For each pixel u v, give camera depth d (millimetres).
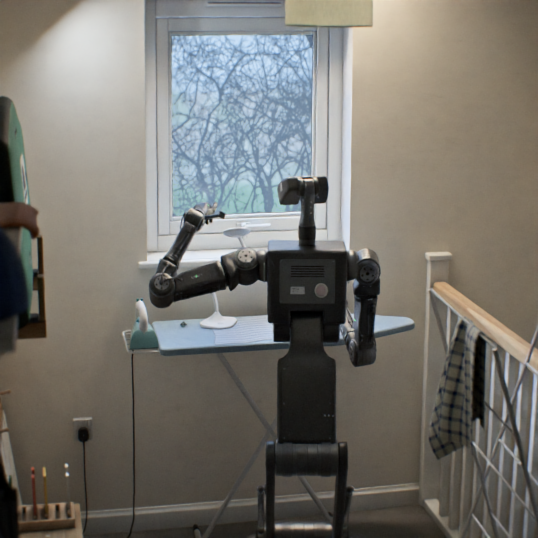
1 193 2687
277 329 3956
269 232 4973
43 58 4464
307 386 3910
